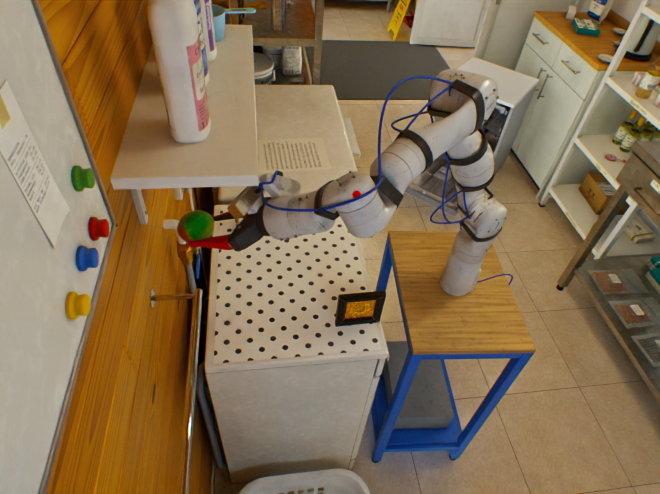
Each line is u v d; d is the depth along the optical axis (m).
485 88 0.801
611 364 2.207
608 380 2.145
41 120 0.454
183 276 1.277
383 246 2.645
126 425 0.716
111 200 0.694
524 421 1.976
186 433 0.728
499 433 1.930
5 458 0.366
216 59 0.991
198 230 0.896
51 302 0.457
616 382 2.141
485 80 0.806
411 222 2.806
